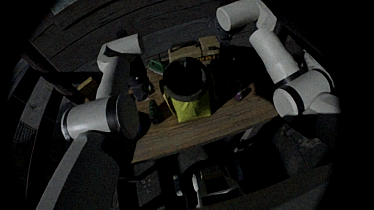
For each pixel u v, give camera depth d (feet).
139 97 1.621
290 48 3.593
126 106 0.662
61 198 0.335
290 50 3.675
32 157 2.195
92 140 0.560
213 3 2.284
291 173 3.319
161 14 2.355
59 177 0.401
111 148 0.576
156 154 2.081
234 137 4.369
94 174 0.464
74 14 1.799
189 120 2.227
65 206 0.323
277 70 0.783
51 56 2.314
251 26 2.845
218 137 2.039
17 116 2.016
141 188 4.268
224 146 4.315
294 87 0.650
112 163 0.576
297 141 3.689
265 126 4.253
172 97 1.673
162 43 2.959
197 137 2.060
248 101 2.137
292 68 0.709
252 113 2.022
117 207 4.094
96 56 2.769
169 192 4.027
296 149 3.588
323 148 3.256
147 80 1.722
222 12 0.853
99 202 0.426
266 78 3.443
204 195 1.439
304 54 3.892
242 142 3.201
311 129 0.589
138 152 2.165
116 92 0.831
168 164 4.469
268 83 3.351
